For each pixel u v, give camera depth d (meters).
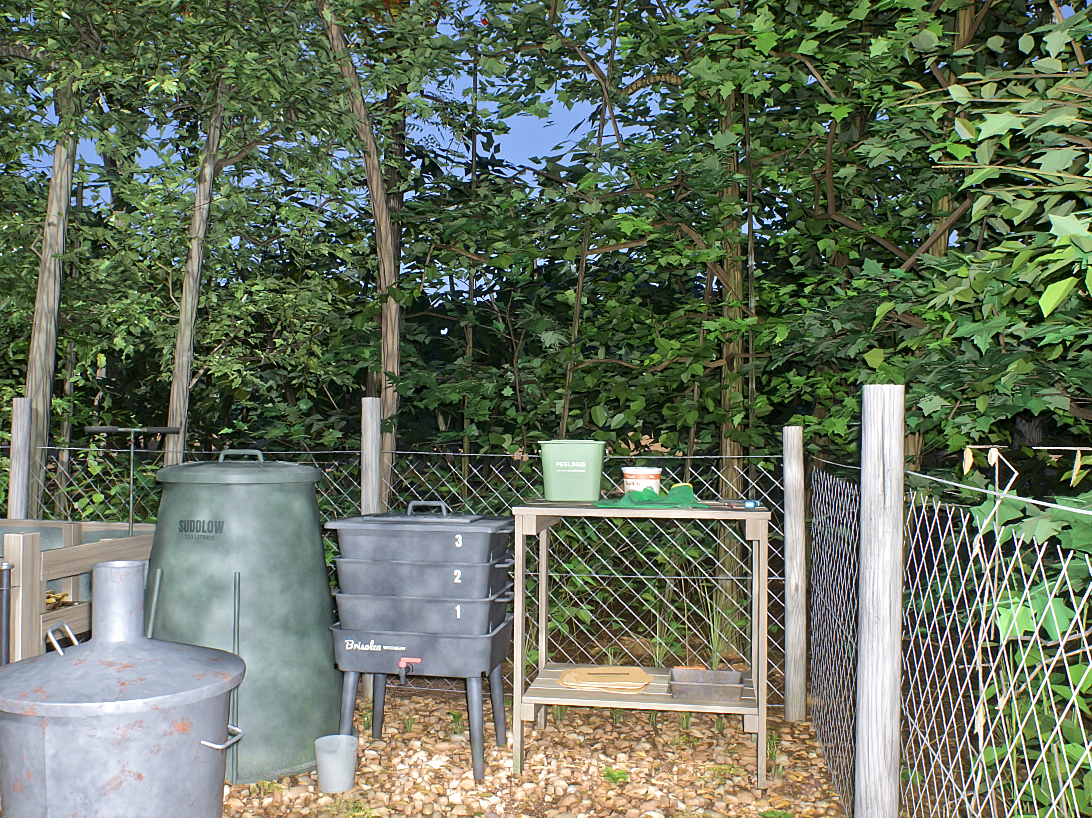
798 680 3.421
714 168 4.098
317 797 2.711
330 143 4.416
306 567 3.014
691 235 4.479
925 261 2.902
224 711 1.778
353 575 2.884
